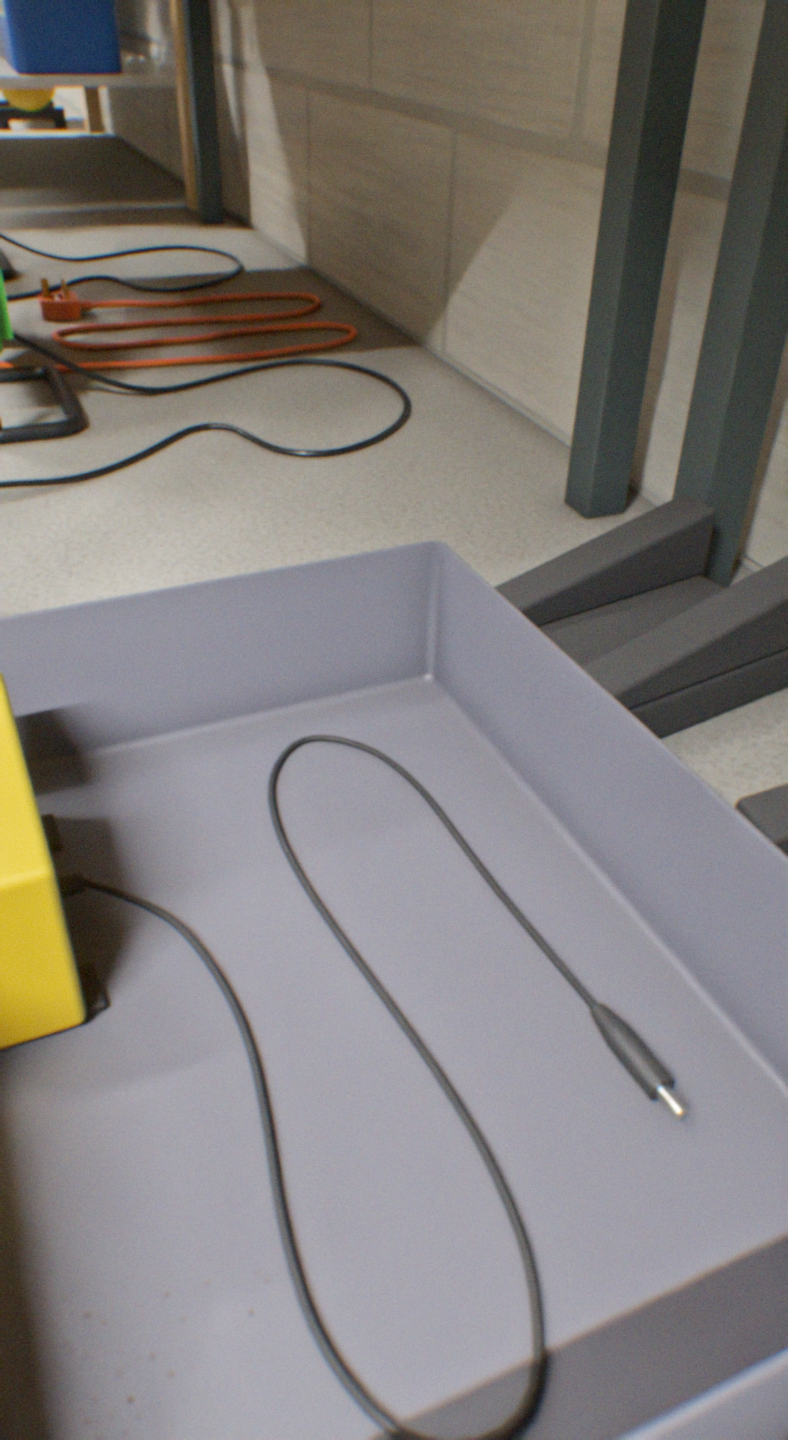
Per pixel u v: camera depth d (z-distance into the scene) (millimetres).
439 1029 406
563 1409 298
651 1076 377
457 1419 296
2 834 365
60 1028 393
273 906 458
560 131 847
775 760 556
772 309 603
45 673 508
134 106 2353
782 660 593
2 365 1043
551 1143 367
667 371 783
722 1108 379
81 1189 349
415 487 846
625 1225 343
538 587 603
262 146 1566
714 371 631
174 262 1490
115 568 721
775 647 582
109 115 2662
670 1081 377
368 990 421
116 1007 411
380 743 557
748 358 615
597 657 581
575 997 420
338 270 1375
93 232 1651
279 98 1455
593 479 783
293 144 1440
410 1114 375
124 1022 405
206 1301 321
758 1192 353
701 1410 221
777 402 682
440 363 1121
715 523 677
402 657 594
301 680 573
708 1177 357
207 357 1102
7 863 353
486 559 743
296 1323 316
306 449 910
